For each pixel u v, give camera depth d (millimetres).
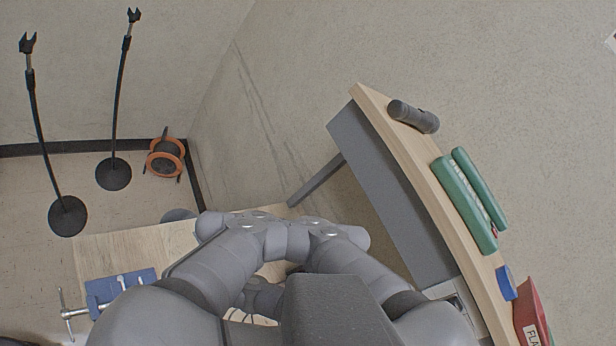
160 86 1073
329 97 703
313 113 749
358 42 617
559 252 326
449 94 476
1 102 451
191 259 69
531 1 301
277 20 837
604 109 241
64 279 684
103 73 796
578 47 256
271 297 126
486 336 247
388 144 323
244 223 111
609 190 246
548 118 334
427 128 415
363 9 591
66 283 682
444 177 316
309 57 742
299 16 758
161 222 1017
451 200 316
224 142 1150
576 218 302
